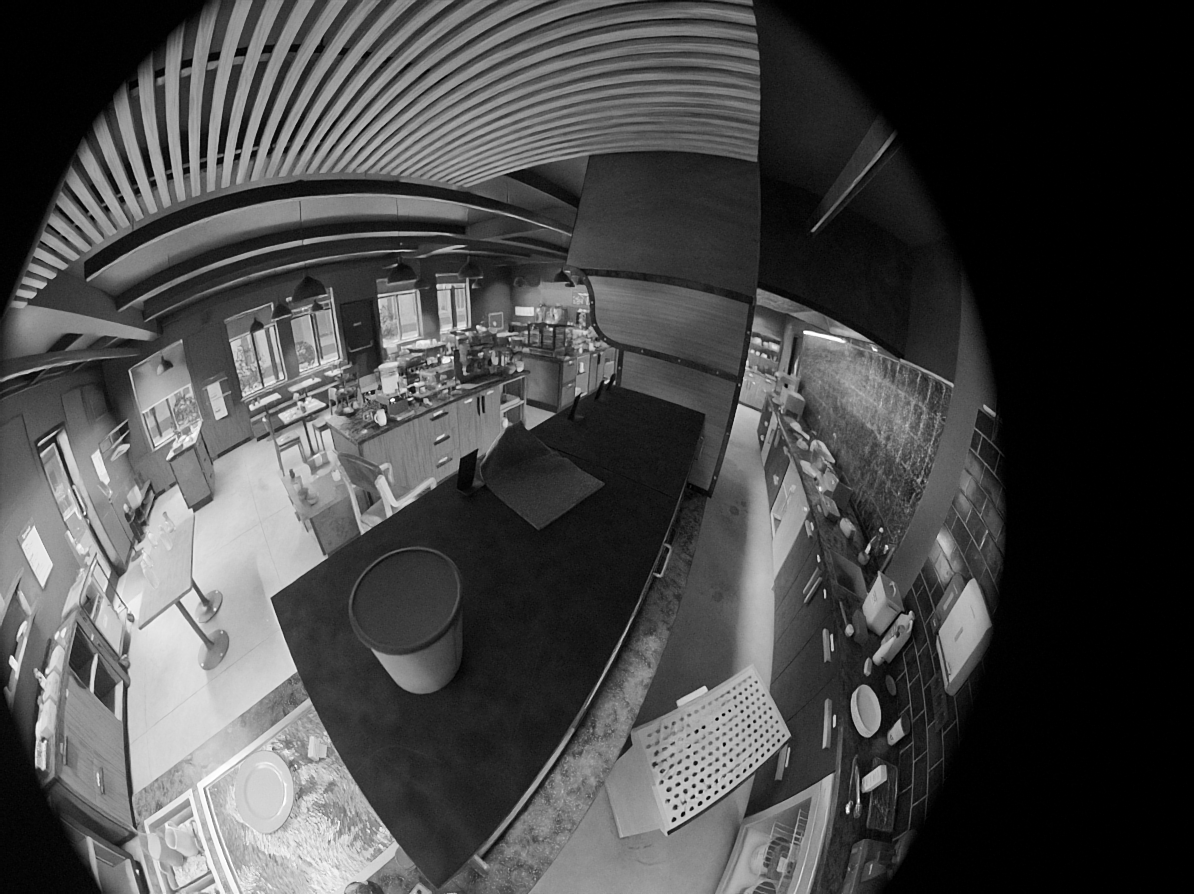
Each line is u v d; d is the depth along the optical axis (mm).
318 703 407
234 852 371
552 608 560
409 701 426
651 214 1214
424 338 8446
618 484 879
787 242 1123
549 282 9336
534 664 474
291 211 2052
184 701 1345
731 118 432
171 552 1615
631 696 853
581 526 740
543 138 1065
